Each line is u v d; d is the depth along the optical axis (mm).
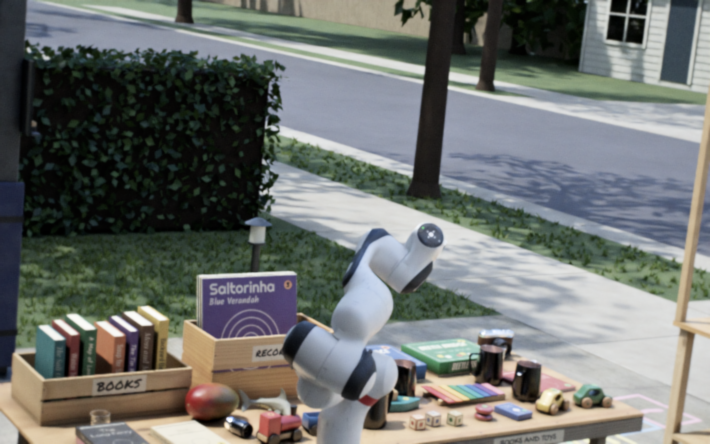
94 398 3385
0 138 5707
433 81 11906
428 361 4111
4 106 5688
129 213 9143
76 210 9040
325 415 3179
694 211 4882
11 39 5644
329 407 2959
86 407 3377
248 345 3615
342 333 2852
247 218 9782
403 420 3649
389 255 3131
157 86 9078
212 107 9427
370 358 2843
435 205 11613
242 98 9501
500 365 4043
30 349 6386
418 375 4000
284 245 9269
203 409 3429
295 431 3387
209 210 9596
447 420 3652
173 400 3511
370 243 3120
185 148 9389
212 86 9320
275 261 8814
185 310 7313
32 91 5638
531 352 7245
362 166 13707
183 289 7741
